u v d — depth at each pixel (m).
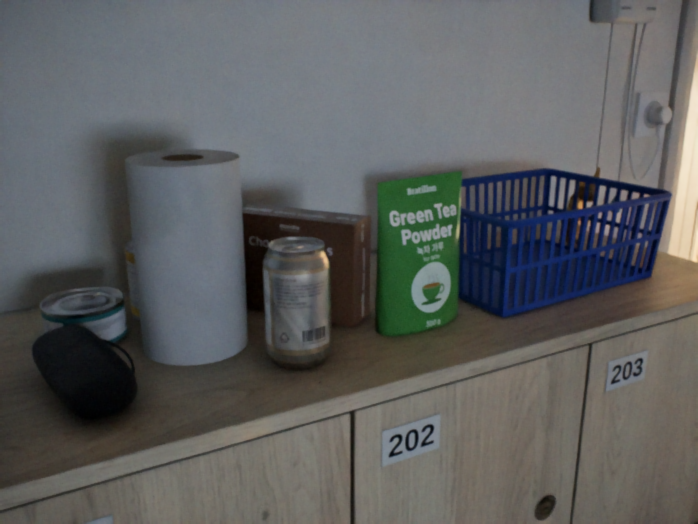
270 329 0.679
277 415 0.605
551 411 0.793
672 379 0.897
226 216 0.675
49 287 0.857
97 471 0.536
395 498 0.707
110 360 0.615
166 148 0.883
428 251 0.759
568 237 1.119
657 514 0.965
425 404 0.693
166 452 0.561
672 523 0.991
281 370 0.686
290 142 0.965
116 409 0.588
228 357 0.713
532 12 1.113
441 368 0.689
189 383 0.660
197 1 0.855
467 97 1.093
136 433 0.575
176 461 0.573
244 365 0.696
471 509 0.769
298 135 0.968
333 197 1.021
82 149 0.834
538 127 1.182
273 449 0.617
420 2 1.008
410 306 0.758
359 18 0.967
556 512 0.848
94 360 0.614
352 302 0.779
